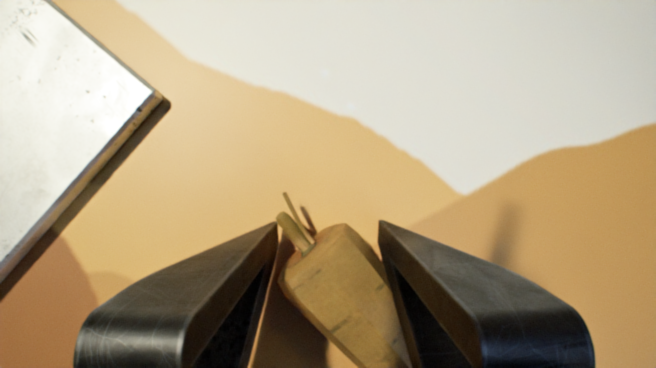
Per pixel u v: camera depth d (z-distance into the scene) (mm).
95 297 149
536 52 158
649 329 159
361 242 134
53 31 139
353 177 154
